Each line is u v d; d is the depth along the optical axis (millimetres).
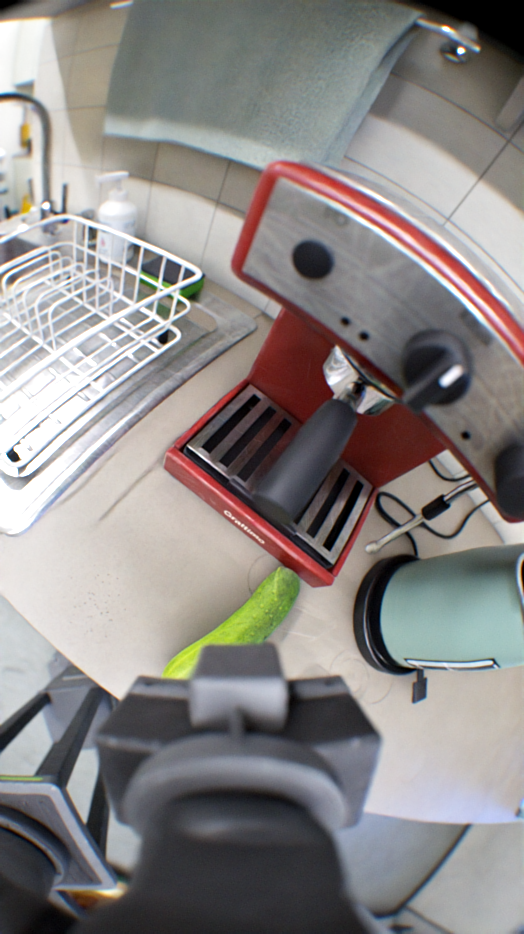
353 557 346
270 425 325
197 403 364
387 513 375
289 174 70
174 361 375
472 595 188
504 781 265
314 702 96
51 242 424
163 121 187
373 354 112
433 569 252
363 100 97
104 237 373
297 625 302
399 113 103
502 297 64
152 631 267
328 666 293
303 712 90
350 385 161
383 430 273
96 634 252
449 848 762
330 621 312
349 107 106
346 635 311
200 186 316
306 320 122
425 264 70
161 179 326
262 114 150
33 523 269
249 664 95
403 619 255
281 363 292
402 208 72
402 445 270
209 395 372
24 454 293
